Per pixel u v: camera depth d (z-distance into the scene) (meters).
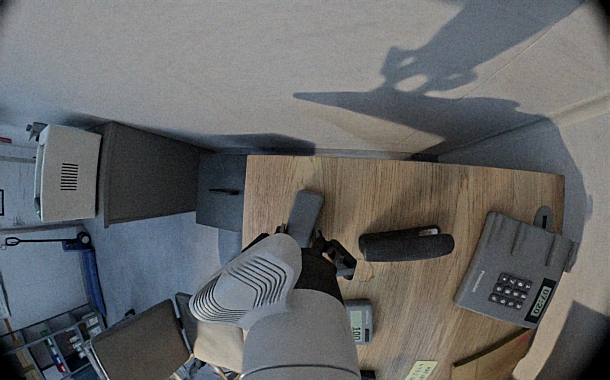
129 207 0.598
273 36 0.199
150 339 0.502
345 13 0.155
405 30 0.162
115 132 0.520
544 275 0.139
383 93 0.321
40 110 0.285
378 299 0.263
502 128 0.344
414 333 0.240
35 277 0.923
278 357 0.060
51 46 0.110
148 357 0.455
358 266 0.275
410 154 0.855
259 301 0.087
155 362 0.469
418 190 0.262
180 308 0.686
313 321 0.079
